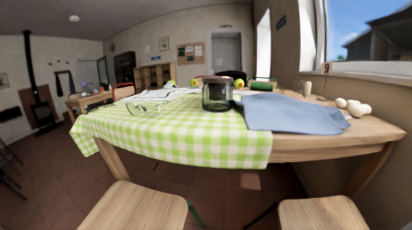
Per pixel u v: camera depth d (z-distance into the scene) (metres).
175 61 3.072
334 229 0.116
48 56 1.418
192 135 0.184
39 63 1.203
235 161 0.180
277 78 1.341
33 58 0.997
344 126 0.141
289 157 0.203
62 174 0.602
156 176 0.866
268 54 2.212
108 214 0.209
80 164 0.811
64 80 2.105
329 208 0.178
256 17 1.950
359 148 0.147
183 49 2.884
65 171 0.651
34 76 1.136
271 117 0.216
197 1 2.110
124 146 0.234
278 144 0.161
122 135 0.223
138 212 0.245
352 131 0.131
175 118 0.246
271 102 0.309
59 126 1.702
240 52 2.740
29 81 1.017
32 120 1.172
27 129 1.018
